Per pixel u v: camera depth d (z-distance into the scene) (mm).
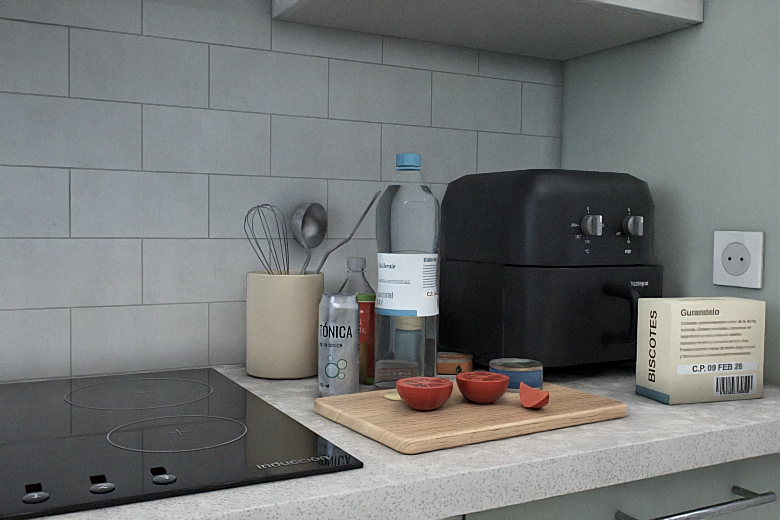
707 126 1228
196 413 894
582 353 1131
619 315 1162
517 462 745
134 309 1162
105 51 1126
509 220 1134
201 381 1072
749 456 903
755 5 1151
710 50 1222
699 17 1228
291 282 1112
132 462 710
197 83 1191
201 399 964
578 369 1231
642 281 1181
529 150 1497
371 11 1188
